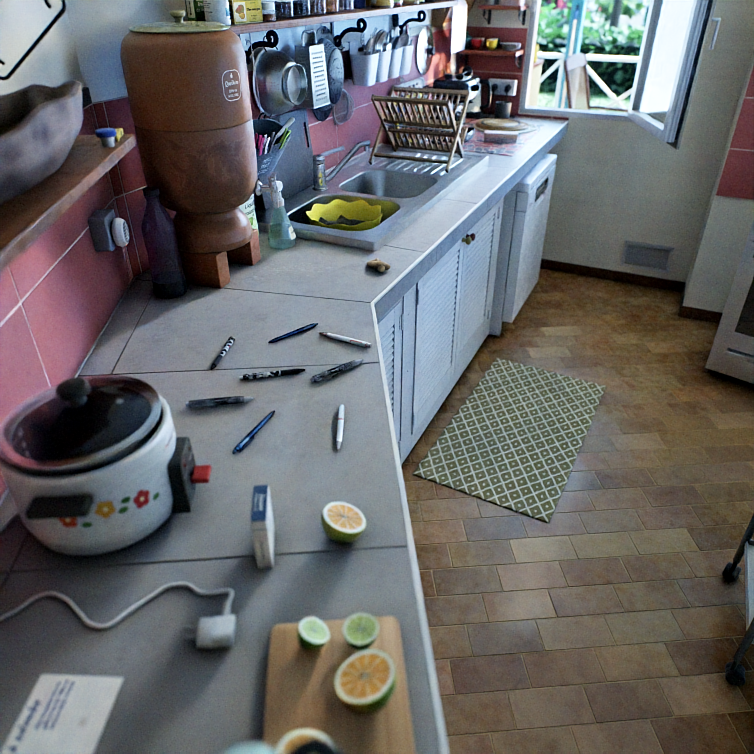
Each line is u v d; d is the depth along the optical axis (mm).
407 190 2659
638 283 3944
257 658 802
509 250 3119
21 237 727
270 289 1728
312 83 2217
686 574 2066
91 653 808
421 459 2553
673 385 3005
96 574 914
